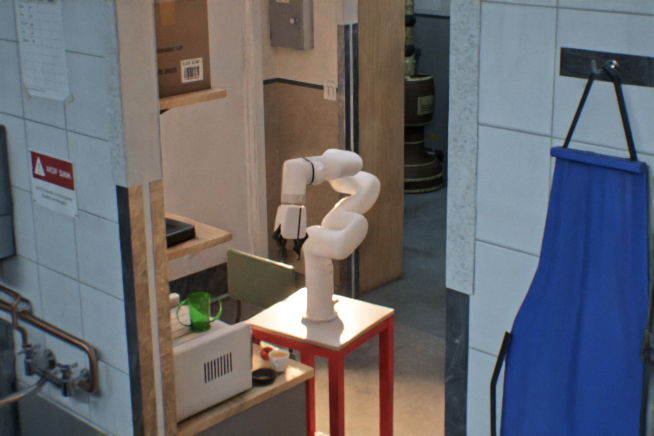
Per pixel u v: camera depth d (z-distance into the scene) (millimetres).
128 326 2588
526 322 1702
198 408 2964
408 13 7514
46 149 2690
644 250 1526
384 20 5538
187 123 5342
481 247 1775
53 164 2677
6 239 2874
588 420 1645
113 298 2613
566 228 1613
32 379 3001
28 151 2755
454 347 1861
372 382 4777
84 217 2630
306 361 3845
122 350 2633
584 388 1642
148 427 2643
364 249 5748
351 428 4376
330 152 3608
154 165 2515
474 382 1847
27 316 2858
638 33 1499
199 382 2949
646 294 1535
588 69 1562
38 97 2666
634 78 1513
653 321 1118
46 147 2688
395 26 5613
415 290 5849
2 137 2811
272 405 3140
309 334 3426
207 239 2841
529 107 1652
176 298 3268
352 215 3519
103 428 2778
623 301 1574
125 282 2557
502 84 1678
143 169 2493
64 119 2602
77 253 2689
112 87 2420
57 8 2521
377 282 5884
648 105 1511
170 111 5247
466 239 1786
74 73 2529
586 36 1557
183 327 3113
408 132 7688
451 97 1747
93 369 2674
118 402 2698
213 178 5537
